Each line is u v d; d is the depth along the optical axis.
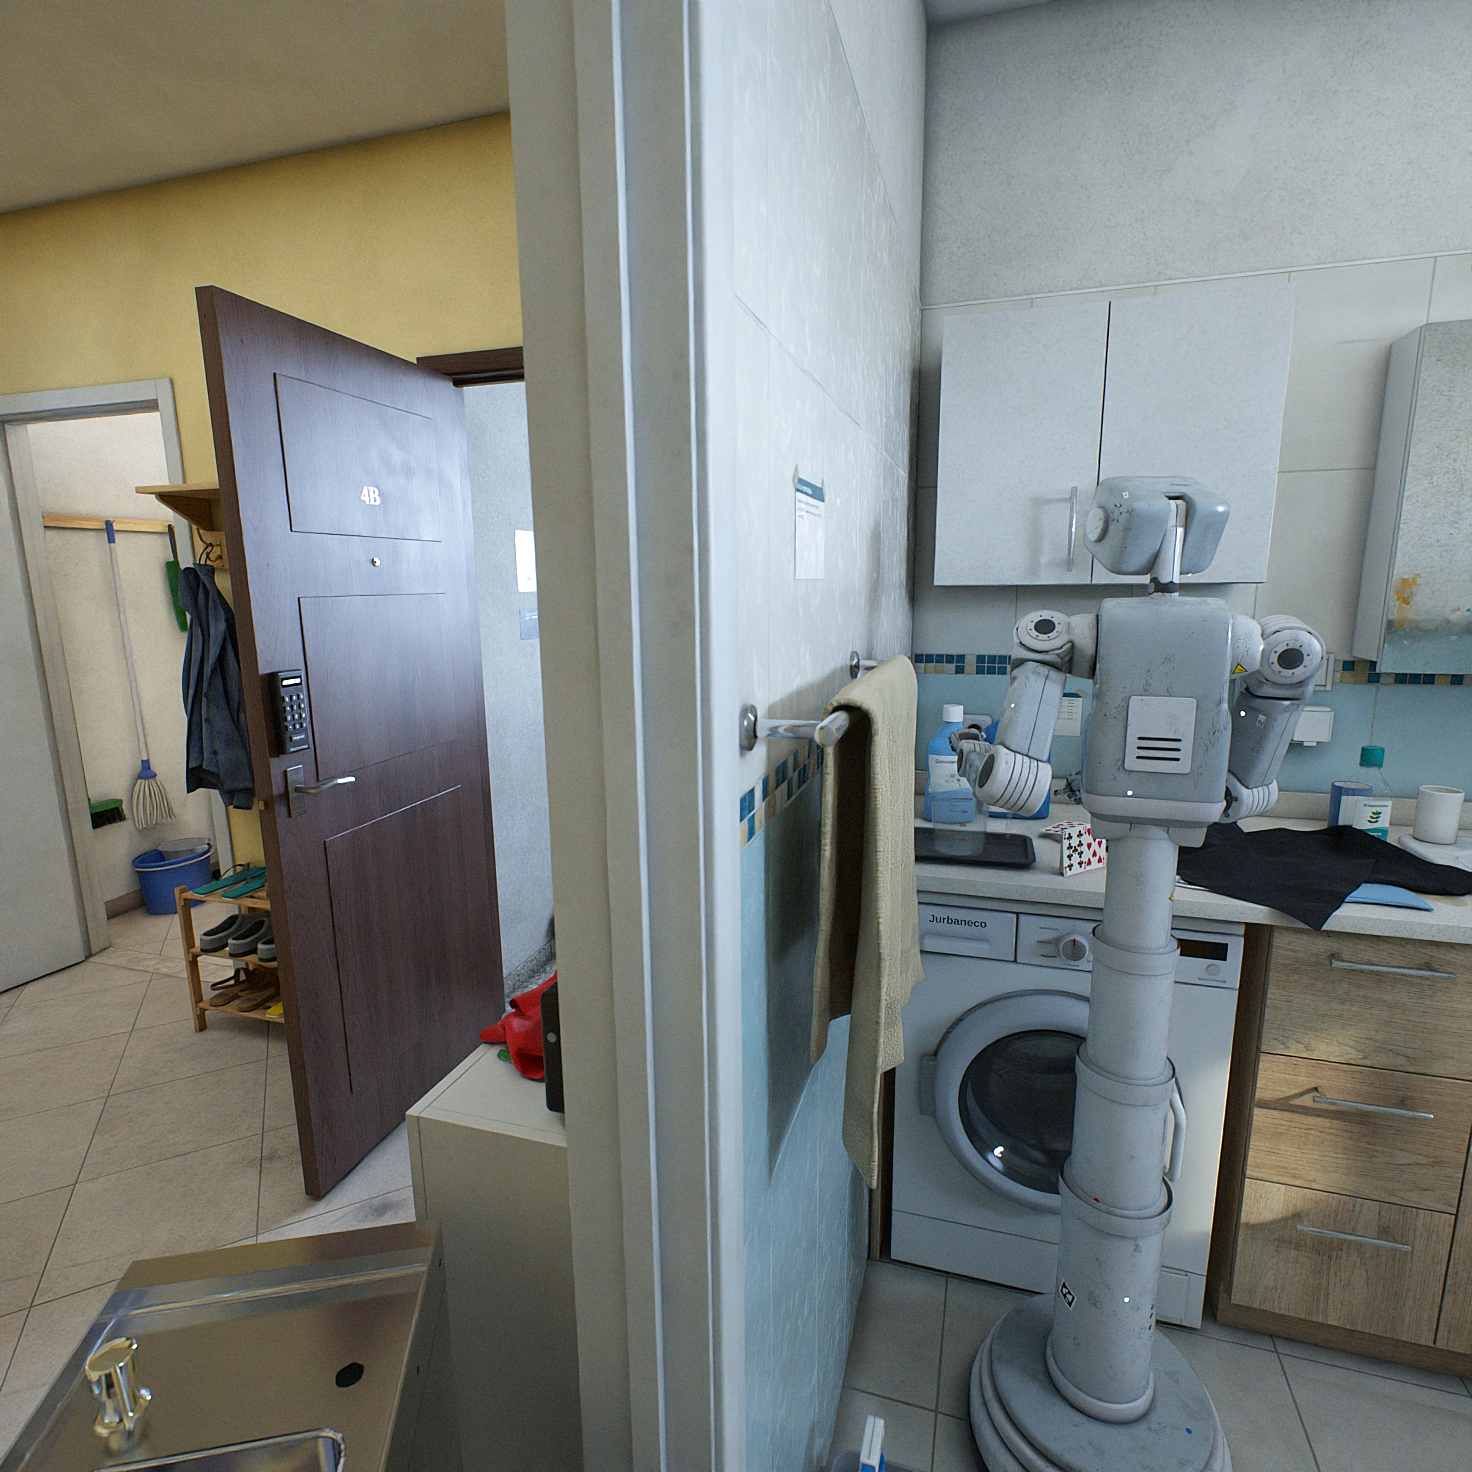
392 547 2.129
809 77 0.839
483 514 2.694
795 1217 1.036
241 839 2.908
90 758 3.581
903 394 1.690
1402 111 1.633
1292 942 1.417
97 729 3.604
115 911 3.709
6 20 1.793
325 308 2.426
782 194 0.764
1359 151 1.664
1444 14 1.589
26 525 3.028
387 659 2.124
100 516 3.574
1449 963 1.353
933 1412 1.469
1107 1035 1.221
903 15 1.488
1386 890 1.433
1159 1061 1.212
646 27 0.532
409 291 2.337
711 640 0.602
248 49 1.898
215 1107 2.346
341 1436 0.705
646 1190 0.686
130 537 3.701
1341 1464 1.375
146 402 2.685
